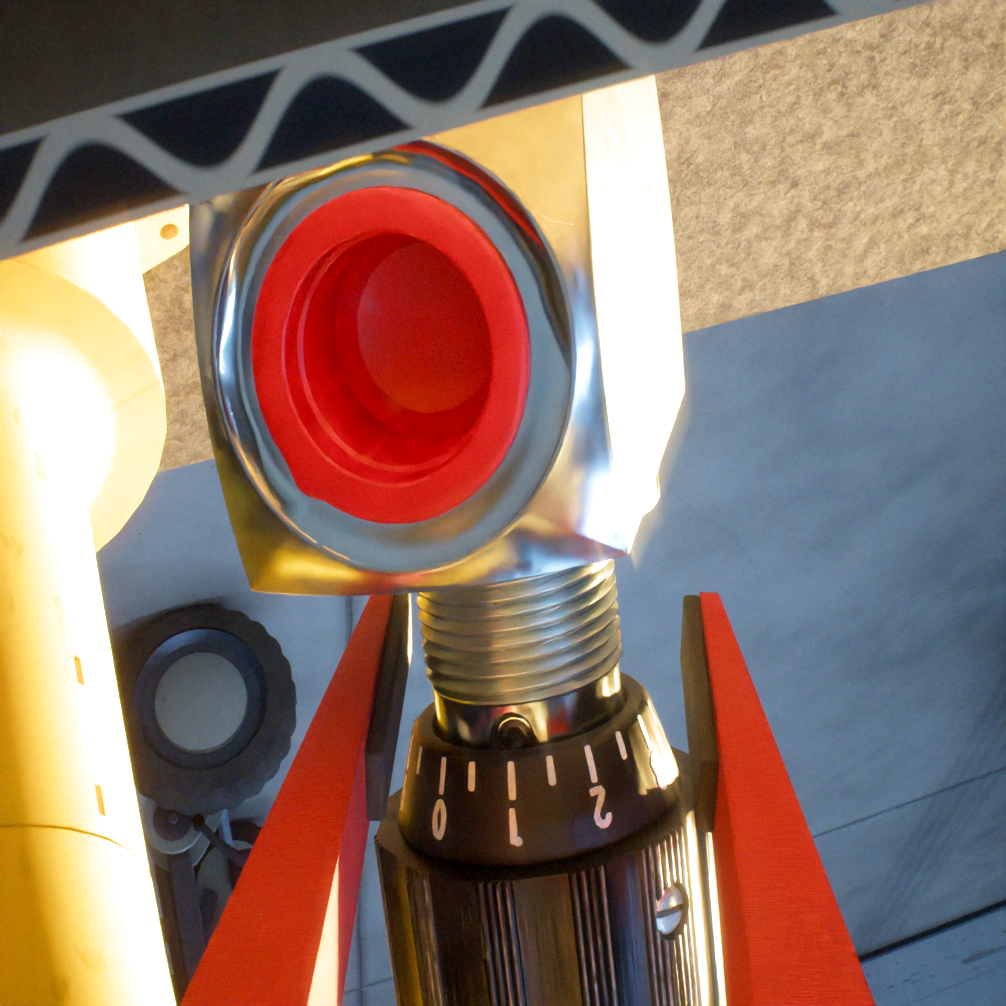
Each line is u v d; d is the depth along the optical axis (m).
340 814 0.156
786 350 2.145
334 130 0.051
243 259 0.144
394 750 0.181
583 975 0.177
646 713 0.189
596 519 0.147
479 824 0.180
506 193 0.139
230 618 2.111
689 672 0.185
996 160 0.545
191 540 2.021
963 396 2.396
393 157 0.140
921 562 2.779
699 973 0.186
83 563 0.335
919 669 3.144
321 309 0.152
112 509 0.396
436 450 0.151
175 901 2.008
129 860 0.303
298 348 0.148
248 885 0.146
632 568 2.449
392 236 0.155
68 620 0.319
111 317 0.346
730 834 0.155
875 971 4.643
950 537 2.744
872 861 3.998
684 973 0.185
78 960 0.276
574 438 0.142
